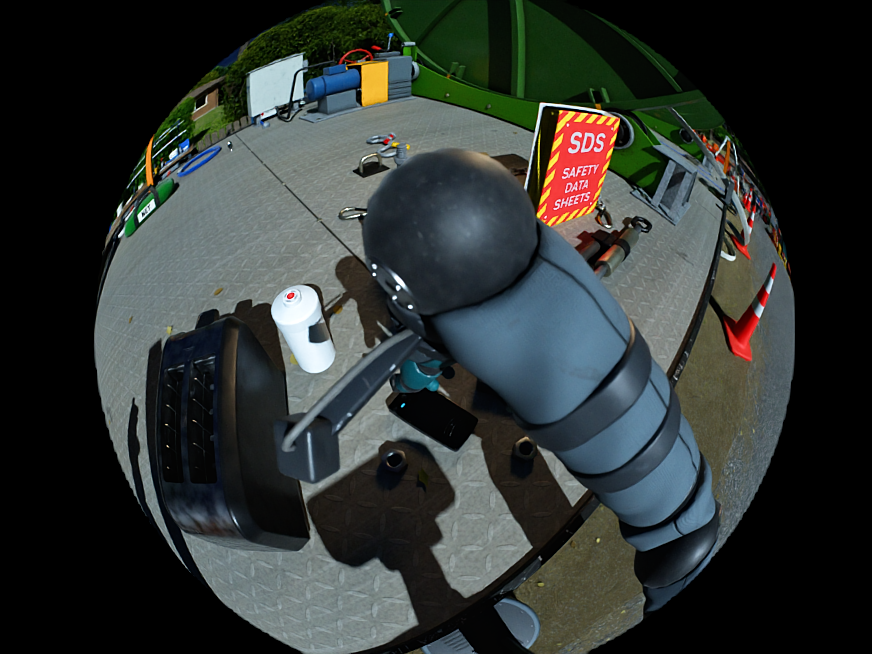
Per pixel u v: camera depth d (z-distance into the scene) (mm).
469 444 433
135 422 366
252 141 1209
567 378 97
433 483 398
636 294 630
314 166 924
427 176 89
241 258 643
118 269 654
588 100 984
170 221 790
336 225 712
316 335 413
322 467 120
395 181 96
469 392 481
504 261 97
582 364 97
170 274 616
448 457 421
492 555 338
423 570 323
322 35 3437
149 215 852
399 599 293
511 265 100
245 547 245
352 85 1272
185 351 286
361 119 1258
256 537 210
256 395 329
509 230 94
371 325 545
